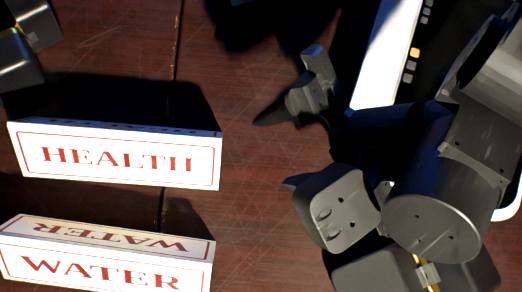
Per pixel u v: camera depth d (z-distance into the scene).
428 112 0.434
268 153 0.656
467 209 0.364
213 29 0.689
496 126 0.393
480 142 0.382
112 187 0.631
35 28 0.617
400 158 0.444
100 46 0.672
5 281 0.597
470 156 0.374
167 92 0.664
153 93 0.662
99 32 0.676
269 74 0.680
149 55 0.674
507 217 0.602
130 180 0.627
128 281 0.578
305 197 0.414
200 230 0.627
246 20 0.696
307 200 0.411
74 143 0.582
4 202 0.617
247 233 0.631
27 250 0.548
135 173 0.618
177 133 0.586
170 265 0.548
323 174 0.428
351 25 0.706
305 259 0.629
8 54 0.581
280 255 0.627
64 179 0.629
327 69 0.471
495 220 0.605
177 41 0.685
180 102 0.662
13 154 0.631
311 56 0.460
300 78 0.483
